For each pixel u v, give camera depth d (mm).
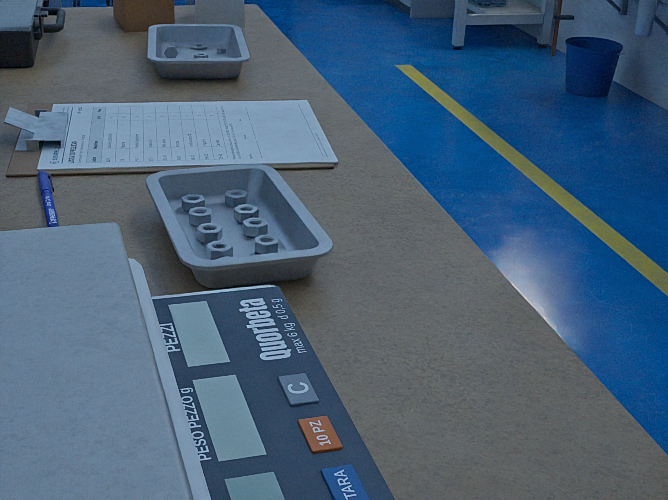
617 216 3240
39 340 473
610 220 3208
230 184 911
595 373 2364
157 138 1052
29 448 398
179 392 535
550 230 3115
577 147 3845
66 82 1238
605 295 2731
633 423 622
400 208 918
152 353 469
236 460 484
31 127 1033
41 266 542
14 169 958
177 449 403
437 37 5395
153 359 464
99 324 489
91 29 1493
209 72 1264
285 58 1385
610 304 2685
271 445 496
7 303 504
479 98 4385
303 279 781
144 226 859
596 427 617
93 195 916
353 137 1093
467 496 552
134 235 841
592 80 4436
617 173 3604
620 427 618
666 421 2195
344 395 637
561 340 712
